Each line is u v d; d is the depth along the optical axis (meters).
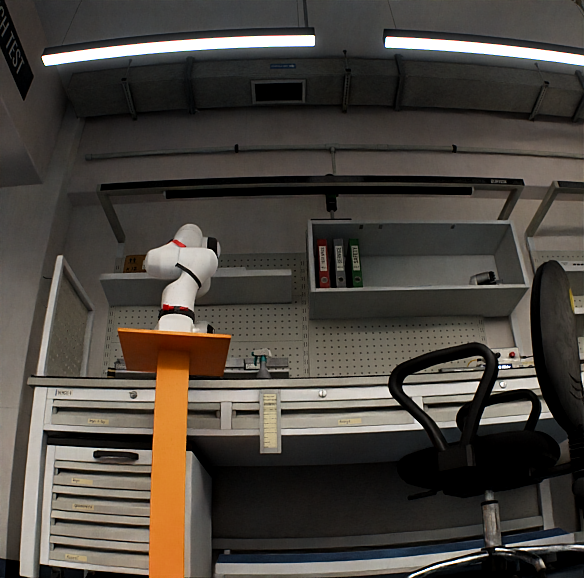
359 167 3.555
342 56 3.550
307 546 2.524
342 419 2.080
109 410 2.121
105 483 1.948
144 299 3.158
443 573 2.544
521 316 3.223
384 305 3.028
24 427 2.759
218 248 2.298
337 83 3.501
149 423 2.073
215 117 3.776
